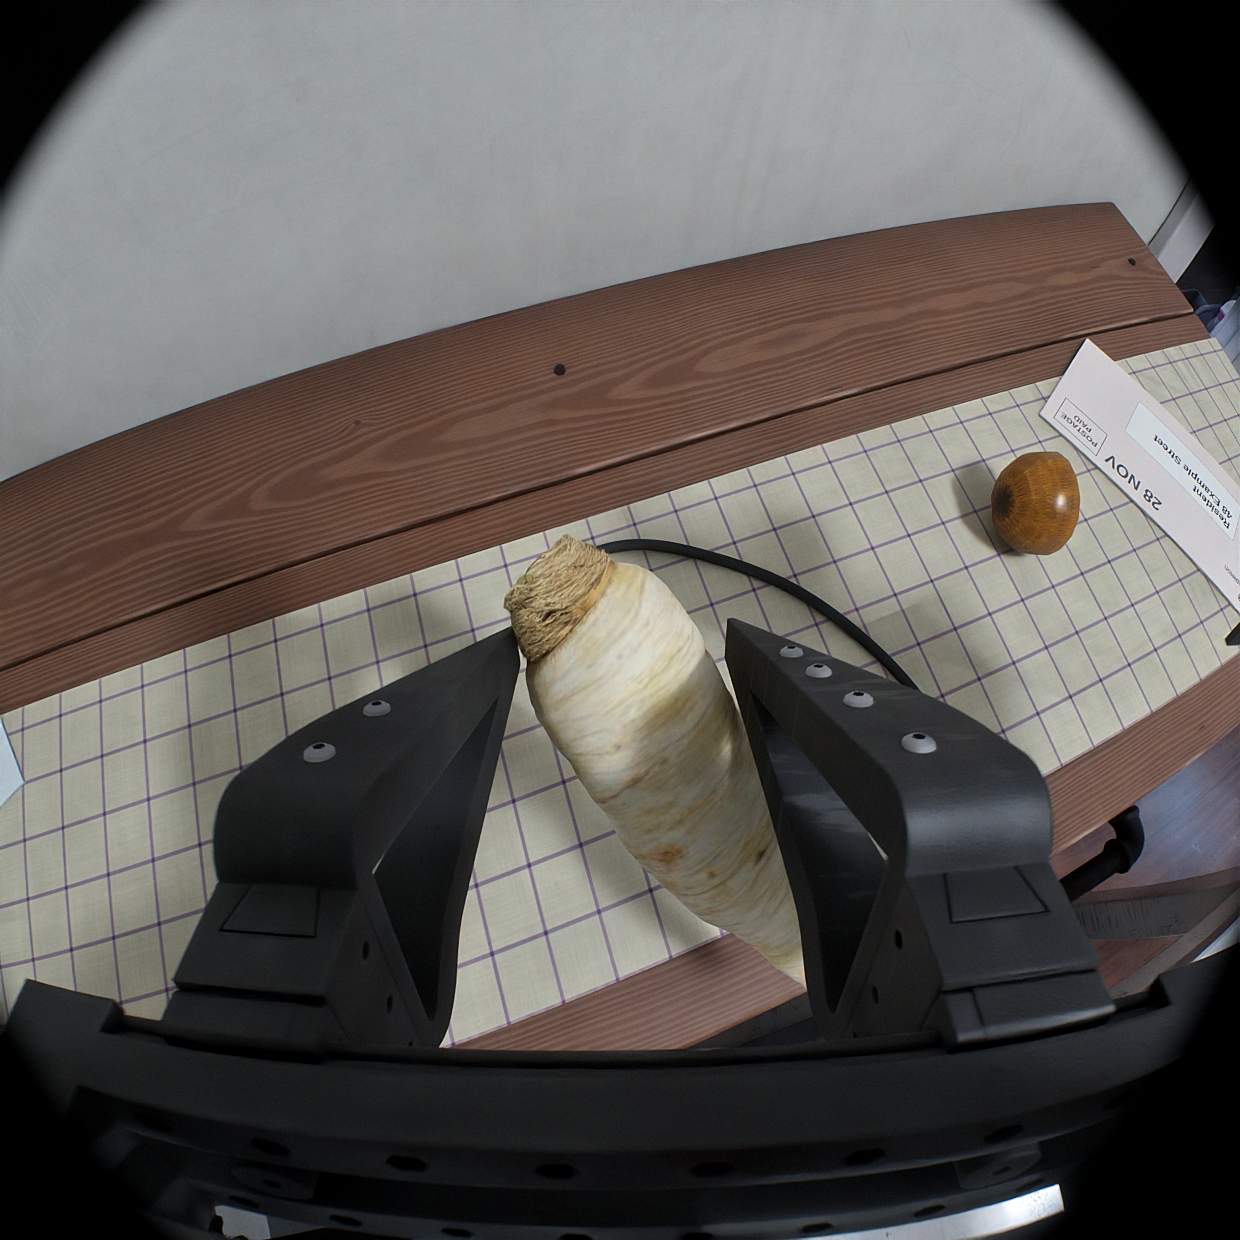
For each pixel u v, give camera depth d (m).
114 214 0.280
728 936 0.293
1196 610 0.363
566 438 0.393
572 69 0.310
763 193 0.419
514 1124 0.054
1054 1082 0.052
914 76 0.369
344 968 0.067
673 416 0.401
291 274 0.351
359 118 0.294
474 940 0.288
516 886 0.298
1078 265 0.480
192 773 0.310
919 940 0.065
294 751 0.083
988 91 0.391
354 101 0.287
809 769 0.116
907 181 0.446
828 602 0.356
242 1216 0.684
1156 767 0.326
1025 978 0.060
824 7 0.317
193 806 0.304
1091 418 0.412
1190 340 0.460
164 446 0.383
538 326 0.425
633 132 0.352
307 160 0.302
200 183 0.288
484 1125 0.054
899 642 0.349
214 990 0.063
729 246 0.450
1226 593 0.366
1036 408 0.416
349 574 0.355
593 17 0.291
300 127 0.287
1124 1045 0.053
